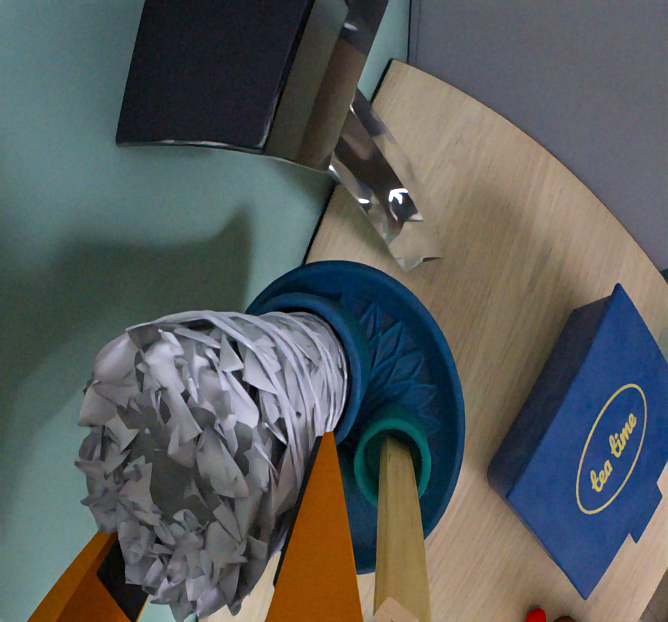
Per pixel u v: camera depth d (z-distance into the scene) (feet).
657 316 0.612
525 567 1.005
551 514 0.708
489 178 0.678
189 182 0.366
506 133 0.604
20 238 0.186
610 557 0.685
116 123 0.208
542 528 0.725
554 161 0.584
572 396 0.614
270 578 1.253
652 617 2.922
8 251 0.180
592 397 0.597
